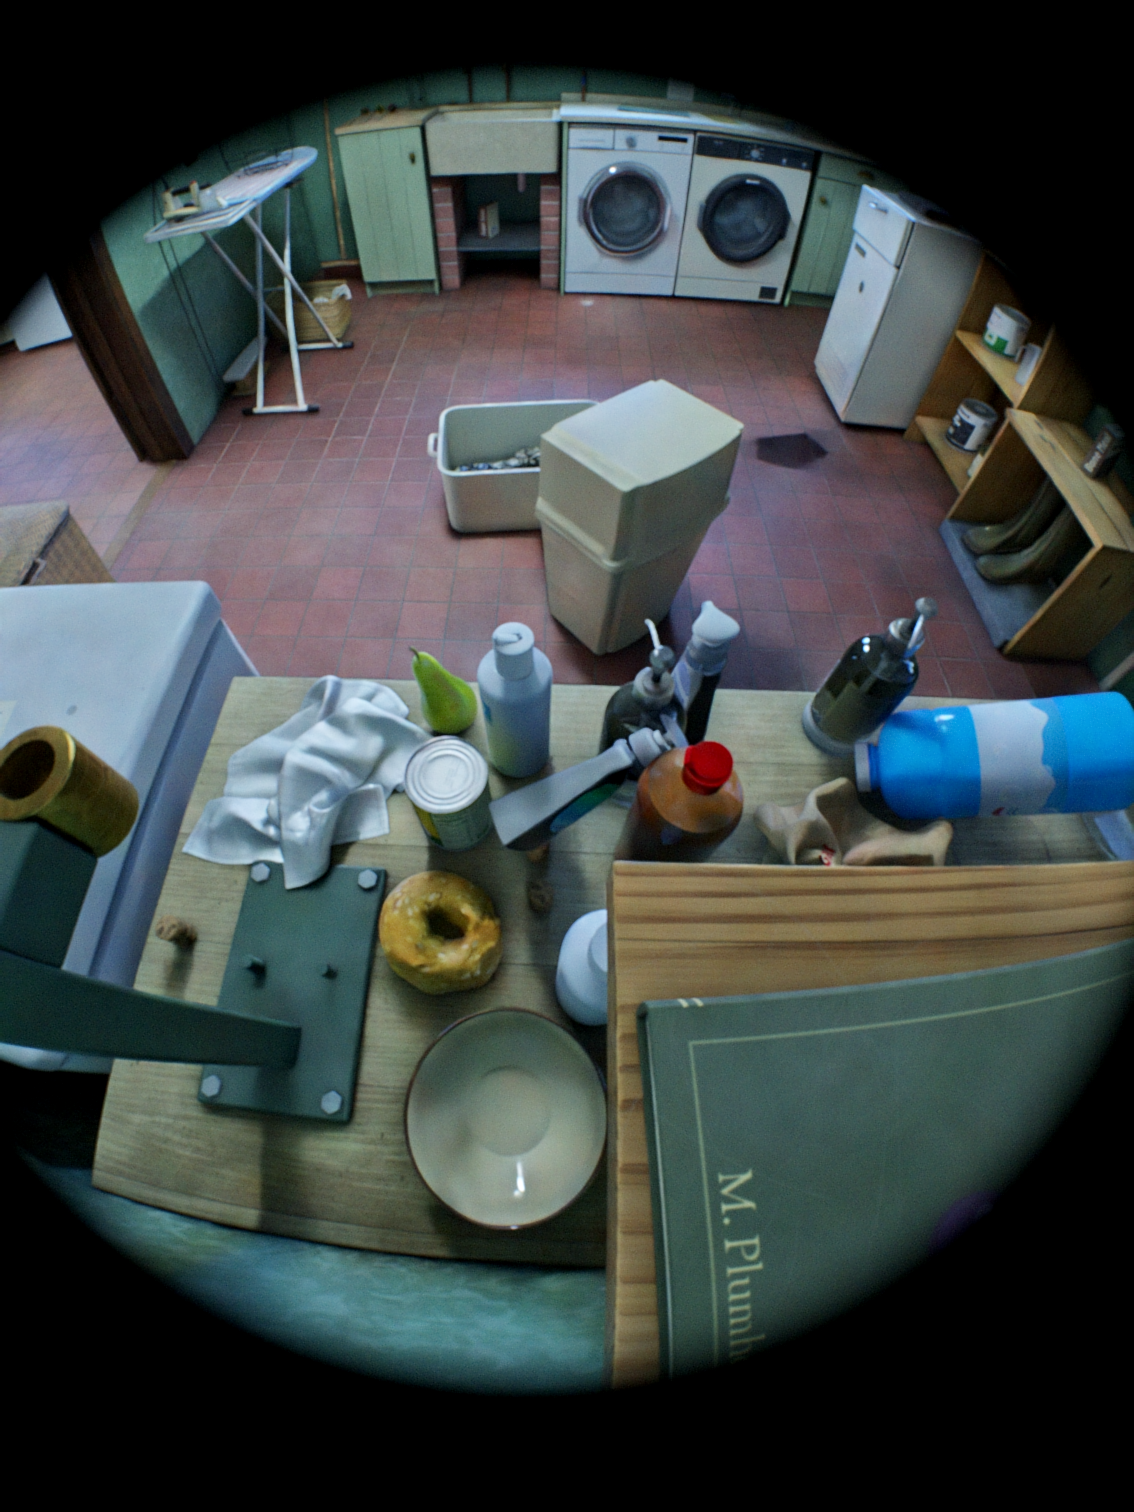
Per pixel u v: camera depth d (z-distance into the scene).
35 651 0.644
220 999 0.501
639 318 2.832
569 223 2.687
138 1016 0.276
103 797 0.248
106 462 2.292
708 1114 0.133
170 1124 0.455
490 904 0.532
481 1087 0.469
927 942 0.173
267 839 0.592
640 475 1.150
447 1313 0.306
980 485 1.806
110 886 0.536
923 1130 0.128
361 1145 0.452
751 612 1.771
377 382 2.520
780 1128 0.131
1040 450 1.461
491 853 0.583
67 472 2.276
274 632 1.758
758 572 1.859
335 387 2.511
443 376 2.530
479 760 0.525
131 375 1.930
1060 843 0.572
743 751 0.639
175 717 0.643
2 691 0.614
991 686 1.620
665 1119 0.133
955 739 0.505
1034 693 1.606
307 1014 0.496
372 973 0.526
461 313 2.886
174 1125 0.455
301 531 1.996
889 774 0.540
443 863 0.579
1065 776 0.454
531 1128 0.453
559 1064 0.470
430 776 0.518
